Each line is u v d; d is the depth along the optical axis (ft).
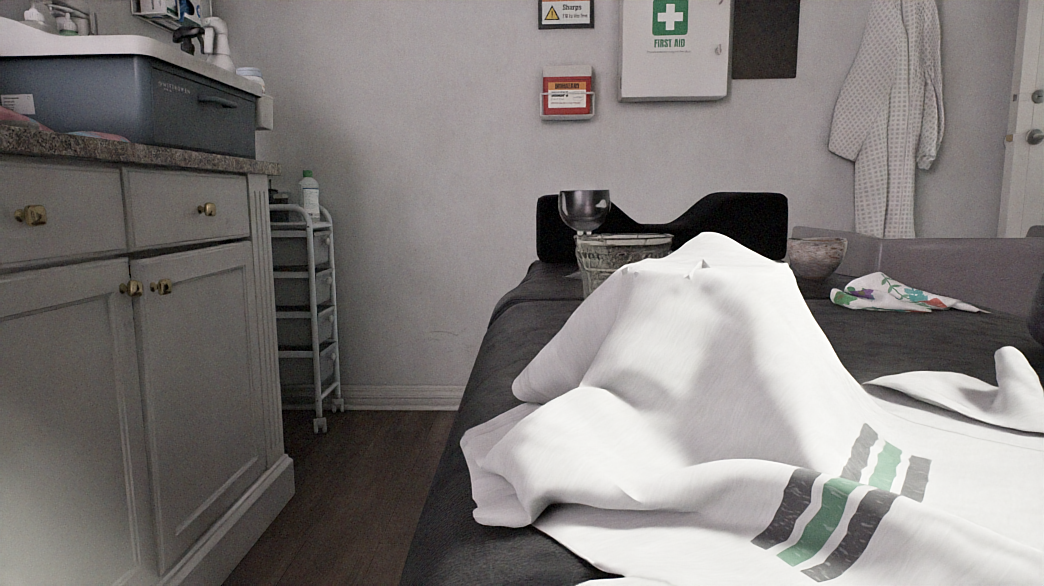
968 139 7.797
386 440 7.429
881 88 7.165
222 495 4.784
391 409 8.500
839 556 0.787
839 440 0.974
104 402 3.530
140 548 3.803
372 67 7.985
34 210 2.867
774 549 0.831
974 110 7.747
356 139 8.118
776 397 0.974
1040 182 7.267
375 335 8.469
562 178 8.075
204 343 4.567
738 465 0.887
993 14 7.586
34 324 3.036
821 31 7.697
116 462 3.629
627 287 1.148
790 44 7.712
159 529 3.990
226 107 4.843
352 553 5.055
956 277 4.436
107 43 3.786
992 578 0.680
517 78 7.927
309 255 7.421
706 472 0.895
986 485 0.989
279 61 8.024
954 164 7.845
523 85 7.936
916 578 0.716
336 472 6.567
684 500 0.900
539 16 7.762
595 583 0.729
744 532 0.875
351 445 7.288
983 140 7.791
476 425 1.520
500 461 1.022
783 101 7.829
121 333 3.636
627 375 1.070
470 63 7.927
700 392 1.071
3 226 2.821
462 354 8.453
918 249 4.467
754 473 0.873
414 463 6.772
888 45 7.123
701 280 1.079
